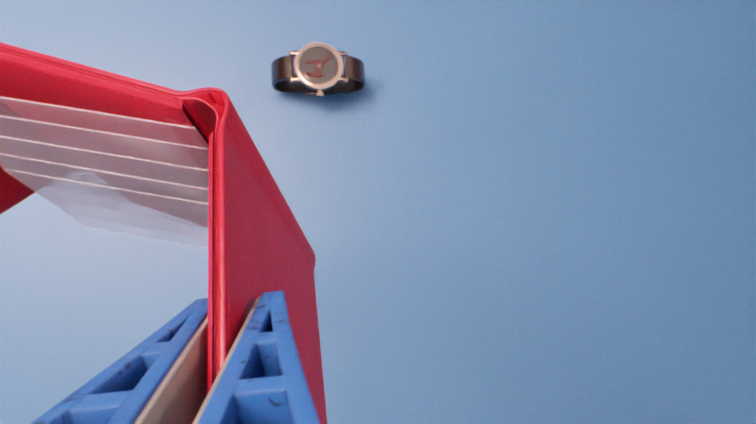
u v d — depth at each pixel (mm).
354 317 447
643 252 496
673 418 483
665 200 505
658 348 488
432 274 461
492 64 492
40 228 415
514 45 498
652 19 525
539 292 475
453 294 462
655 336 488
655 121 513
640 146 507
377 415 441
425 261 462
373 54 474
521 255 476
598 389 474
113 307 417
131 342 417
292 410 61
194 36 451
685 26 530
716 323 500
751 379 499
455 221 470
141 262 424
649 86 516
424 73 480
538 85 497
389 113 471
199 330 86
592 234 489
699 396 489
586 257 486
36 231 414
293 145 454
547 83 499
